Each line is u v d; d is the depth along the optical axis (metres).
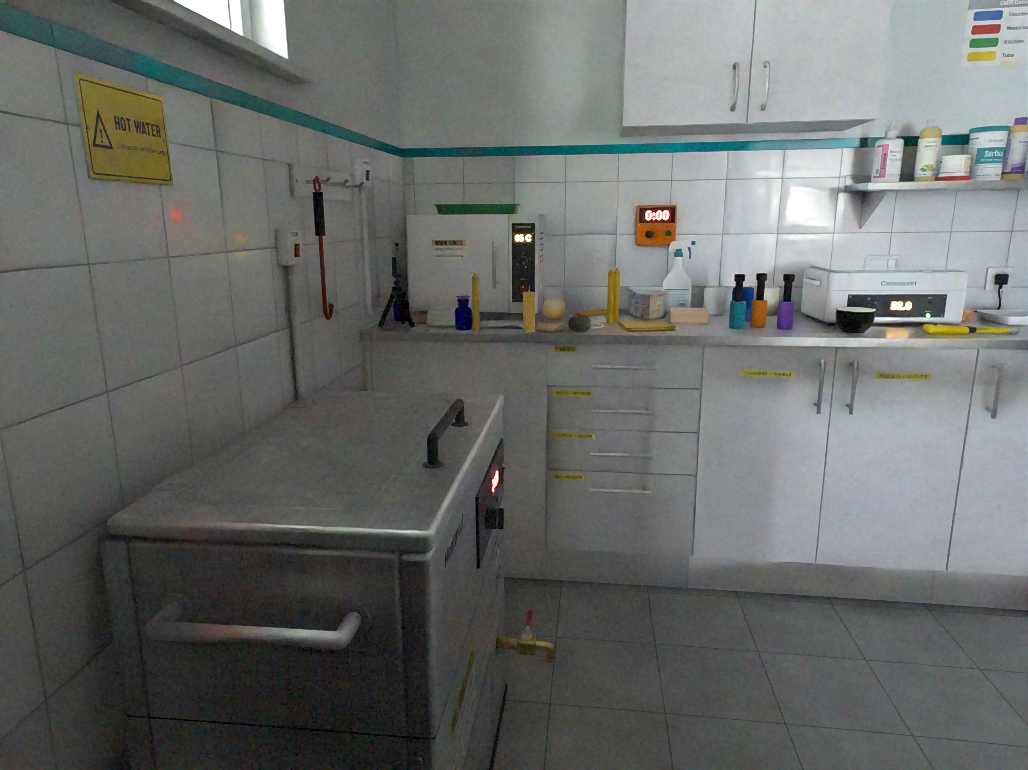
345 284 2.126
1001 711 1.828
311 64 1.868
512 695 1.882
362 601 0.875
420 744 0.912
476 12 2.577
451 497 0.965
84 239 1.046
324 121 1.940
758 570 2.374
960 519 2.186
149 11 1.158
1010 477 2.138
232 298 1.467
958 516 2.184
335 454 1.132
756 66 2.221
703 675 1.961
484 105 2.646
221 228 1.420
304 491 0.979
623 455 2.229
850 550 2.252
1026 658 2.043
